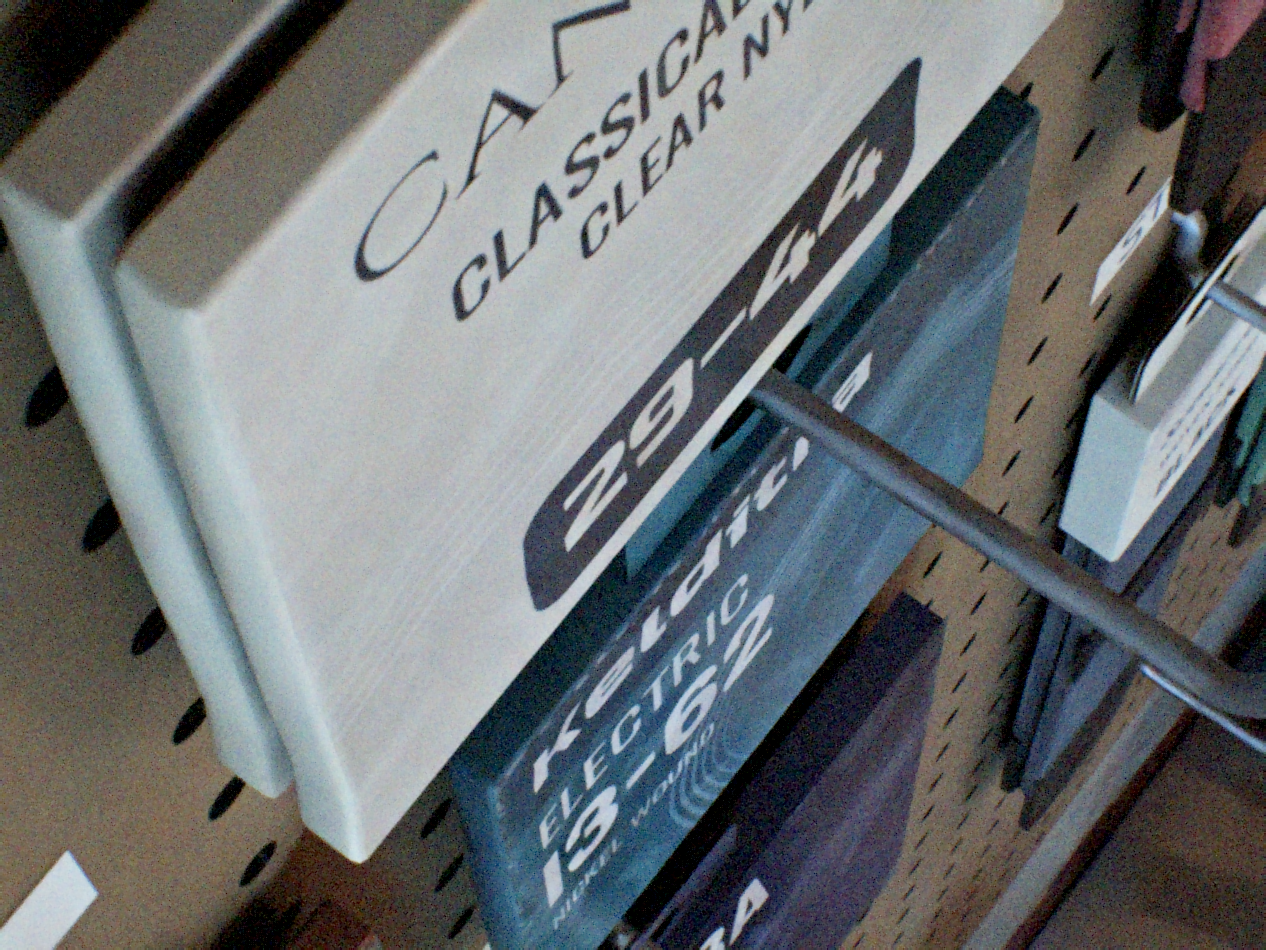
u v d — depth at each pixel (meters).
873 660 0.561
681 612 0.397
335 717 0.261
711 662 0.424
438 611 0.271
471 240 0.226
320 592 0.241
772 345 0.308
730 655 0.431
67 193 0.197
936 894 0.972
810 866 0.596
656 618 0.387
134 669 0.293
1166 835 1.739
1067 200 0.522
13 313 0.230
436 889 0.438
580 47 0.222
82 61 0.216
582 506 0.289
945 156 0.397
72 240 0.197
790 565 0.429
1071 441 0.672
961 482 0.497
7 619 0.261
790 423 0.372
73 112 0.199
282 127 0.198
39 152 0.198
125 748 0.303
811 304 0.311
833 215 0.302
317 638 0.246
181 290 0.194
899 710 0.580
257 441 0.213
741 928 0.572
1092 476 0.665
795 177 0.282
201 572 0.248
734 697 0.450
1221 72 0.467
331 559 0.239
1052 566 0.362
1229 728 1.020
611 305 0.259
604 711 0.394
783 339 0.310
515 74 0.215
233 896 0.360
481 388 0.246
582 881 0.441
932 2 0.287
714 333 0.291
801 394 0.372
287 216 0.196
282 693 0.255
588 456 0.280
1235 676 0.354
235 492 0.217
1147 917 1.722
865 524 0.457
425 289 0.224
